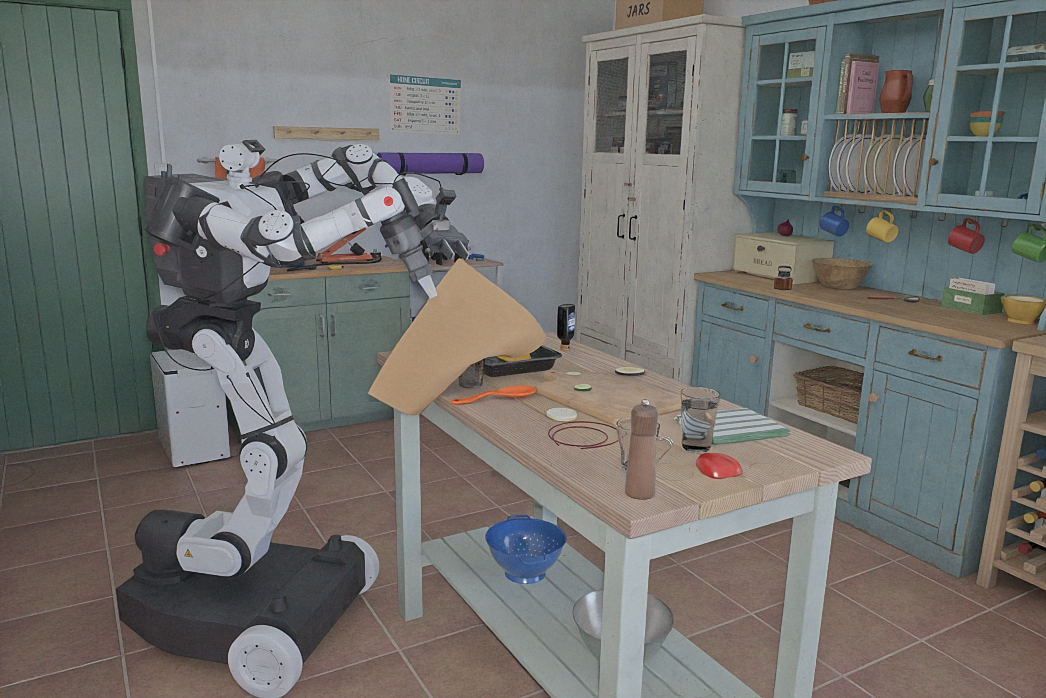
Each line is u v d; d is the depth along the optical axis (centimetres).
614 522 139.8
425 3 433.1
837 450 168.9
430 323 201.0
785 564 293.1
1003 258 301.9
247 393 222.1
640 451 142.0
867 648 244.9
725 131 375.4
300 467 240.8
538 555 244.3
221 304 218.0
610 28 492.9
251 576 247.0
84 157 371.4
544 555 226.0
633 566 145.0
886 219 342.8
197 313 219.2
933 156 293.9
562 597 227.1
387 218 193.5
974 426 273.6
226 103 395.7
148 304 399.3
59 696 217.9
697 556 297.8
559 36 477.1
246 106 400.6
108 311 391.1
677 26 367.2
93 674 227.0
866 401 310.2
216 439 374.2
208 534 244.8
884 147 318.9
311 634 226.9
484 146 469.3
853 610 264.8
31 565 283.7
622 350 434.8
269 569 251.1
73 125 366.4
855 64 326.5
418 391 197.2
